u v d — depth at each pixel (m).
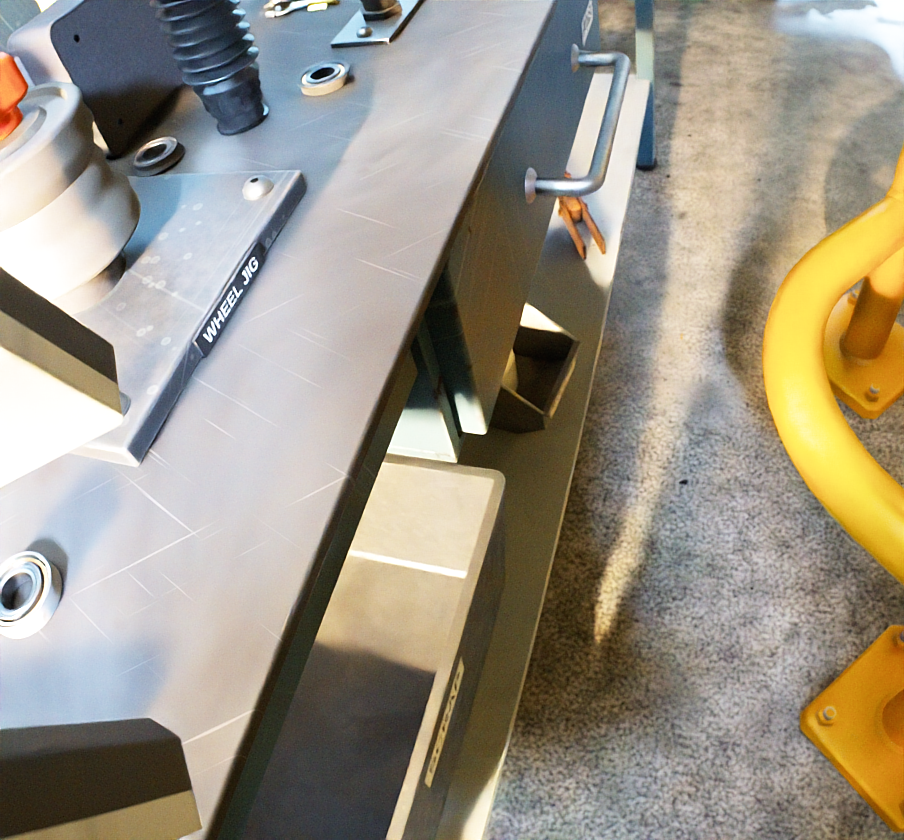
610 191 1.348
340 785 0.778
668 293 1.505
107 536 0.248
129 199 0.298
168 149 0.400
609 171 1.387
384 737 0.805
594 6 0.632
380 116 0.390
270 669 0.209
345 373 0.275
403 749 0.793
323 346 0.286
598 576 1.158
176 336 0.288
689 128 1.863
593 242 1.267
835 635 1.023
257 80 0.396
